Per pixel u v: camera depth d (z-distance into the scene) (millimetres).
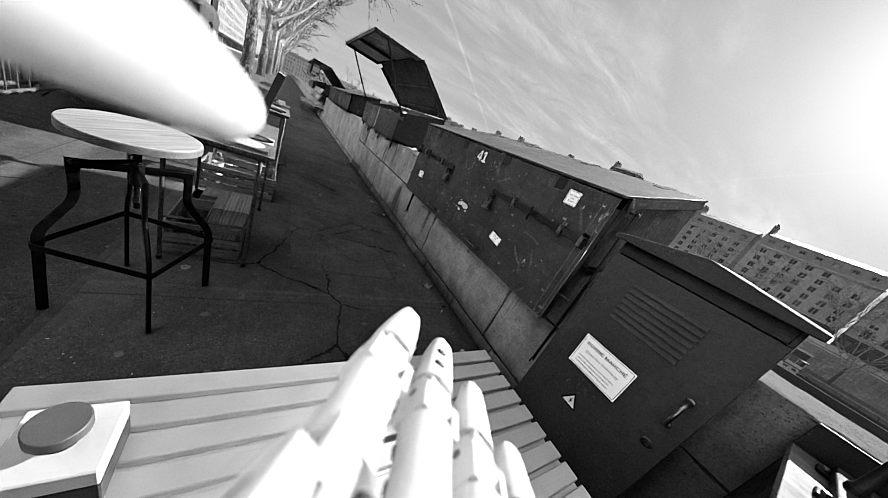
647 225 1337
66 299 1075
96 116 916
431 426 64
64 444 221
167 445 300
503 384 611
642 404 847
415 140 3869
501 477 75
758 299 666
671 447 776
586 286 1312
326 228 2586
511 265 1542
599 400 948
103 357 959
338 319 1603
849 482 604
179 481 280
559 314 1480
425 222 2825
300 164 4122
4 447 218
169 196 1995
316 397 416
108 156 2130
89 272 1217
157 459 292
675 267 846
